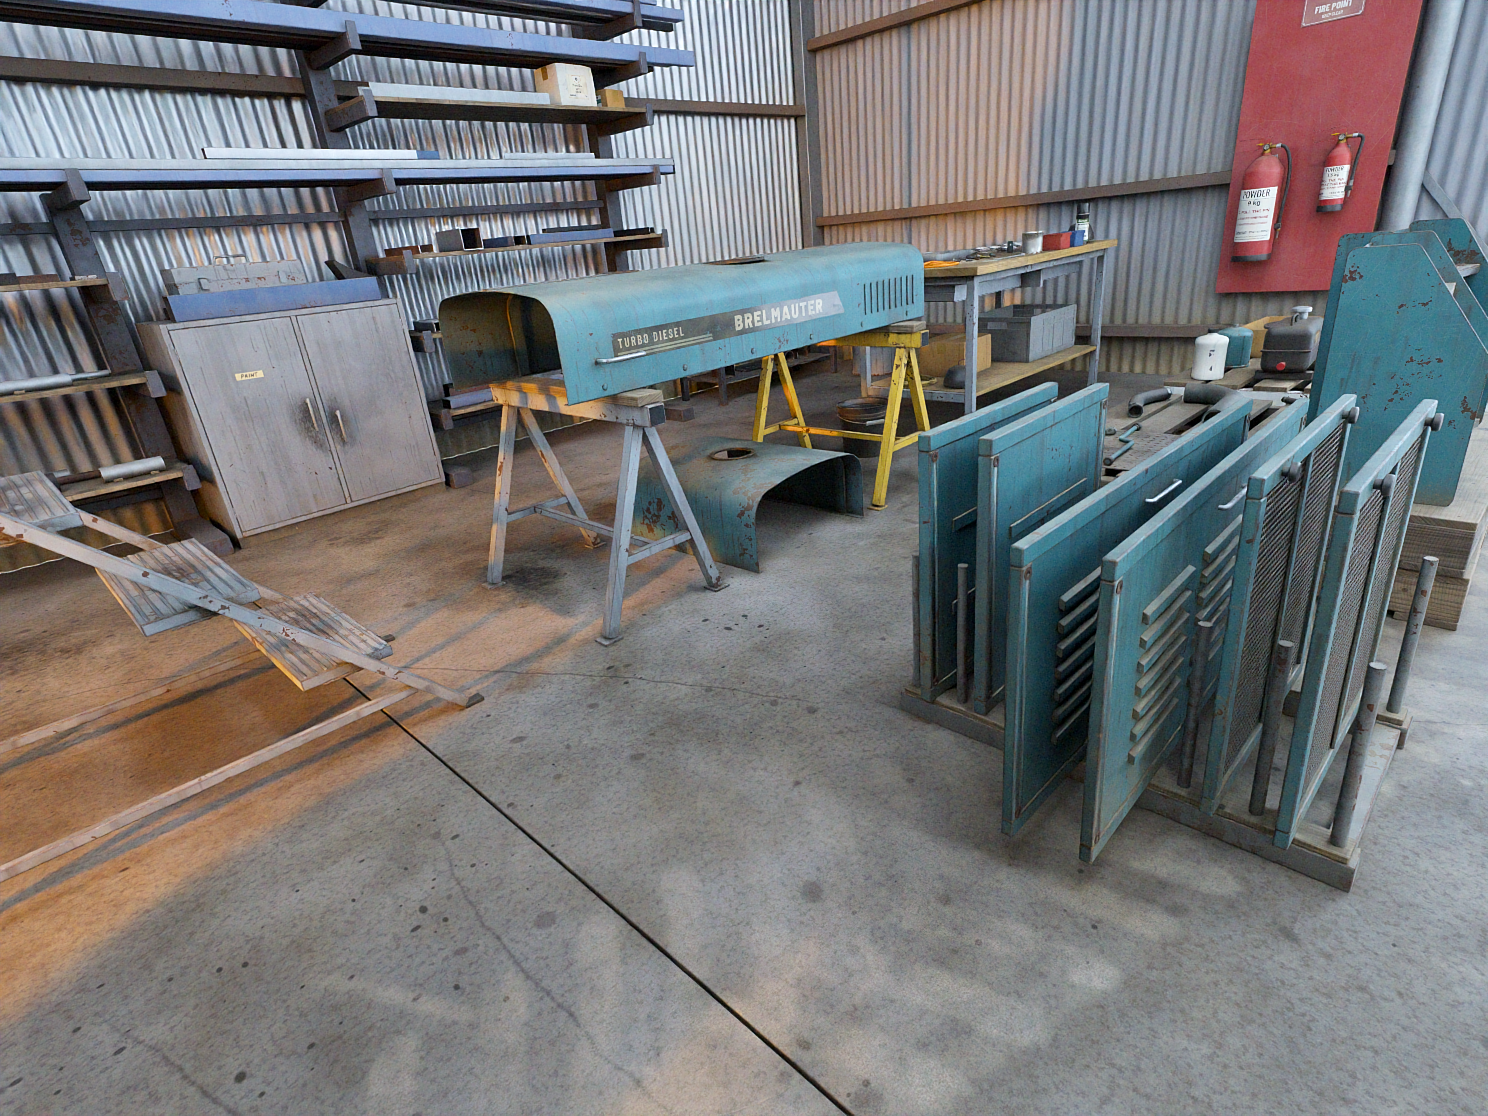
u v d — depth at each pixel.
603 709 2.005
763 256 2.867
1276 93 4.115
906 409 4.799
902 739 1.779
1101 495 1.359
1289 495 1.343
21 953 1.453
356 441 3.689
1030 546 1.197
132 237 3.506
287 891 1.524
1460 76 3.863
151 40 3.431
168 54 3.483
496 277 4.687
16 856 1.702
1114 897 1.334
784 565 2.754
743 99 5.722
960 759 1.697
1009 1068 1.089
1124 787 1.384
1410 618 1.548
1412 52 3.835
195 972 1.371
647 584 2.709
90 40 3.312
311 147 3.904
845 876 1.424
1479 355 1.865
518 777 1.779
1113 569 1.119
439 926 1.407
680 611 2.490
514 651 2.342
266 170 3.260
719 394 5.394
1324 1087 1.039
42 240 3.313
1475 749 1.598
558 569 2.910
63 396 3.452
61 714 2.248
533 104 3.964
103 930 1.482
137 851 1.675
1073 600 1.343
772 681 2.055
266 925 1.450
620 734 1.897
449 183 4.081
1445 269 2.158
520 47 3.882
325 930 1.425
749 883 1.429
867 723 1.847
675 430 4.842
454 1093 1.129
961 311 5.851
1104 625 1.157
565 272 4.992
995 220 5.445
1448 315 1.875
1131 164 4.775
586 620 2.491
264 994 1.314
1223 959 1.214
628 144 5.147
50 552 3.529
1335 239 4.135
